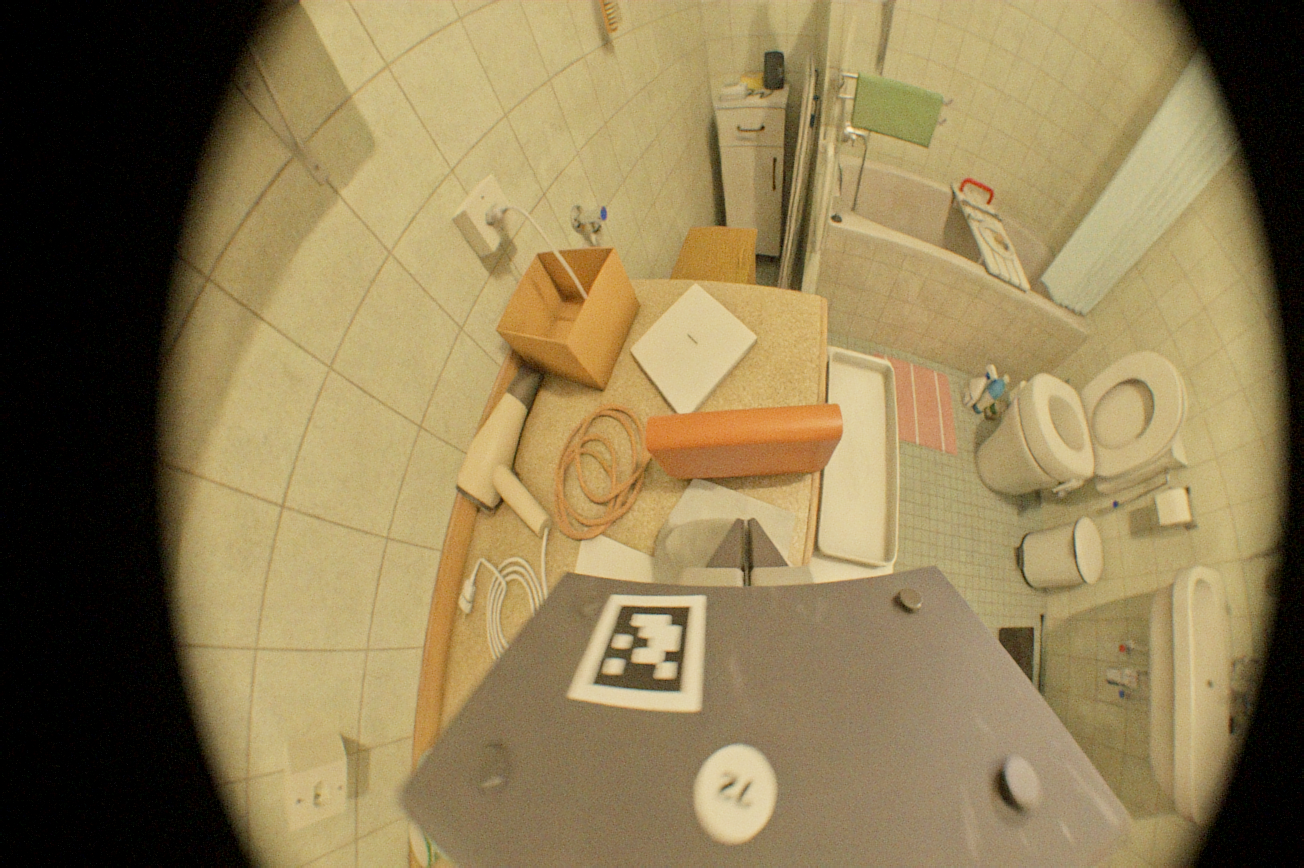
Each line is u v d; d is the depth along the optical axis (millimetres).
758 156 1096
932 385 1263
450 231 259
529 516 325
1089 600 550
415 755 206
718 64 961
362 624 171
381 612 202
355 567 170
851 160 1133
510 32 217
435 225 233
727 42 867
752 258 975
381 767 150
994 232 834
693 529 208
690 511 331
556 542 346
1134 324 391
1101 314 559
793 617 52
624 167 639
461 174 247
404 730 204
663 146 806
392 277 192
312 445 118
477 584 340
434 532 302
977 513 1026
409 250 206
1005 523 975
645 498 348
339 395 147
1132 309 393
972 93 638
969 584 940
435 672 275
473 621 321
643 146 696
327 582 130
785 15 720
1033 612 806
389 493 225
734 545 103
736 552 98
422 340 255
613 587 63
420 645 261
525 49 256
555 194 445
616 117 544
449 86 175
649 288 470
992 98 598
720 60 943
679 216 1062
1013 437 777
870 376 407
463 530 351
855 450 375
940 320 1087
